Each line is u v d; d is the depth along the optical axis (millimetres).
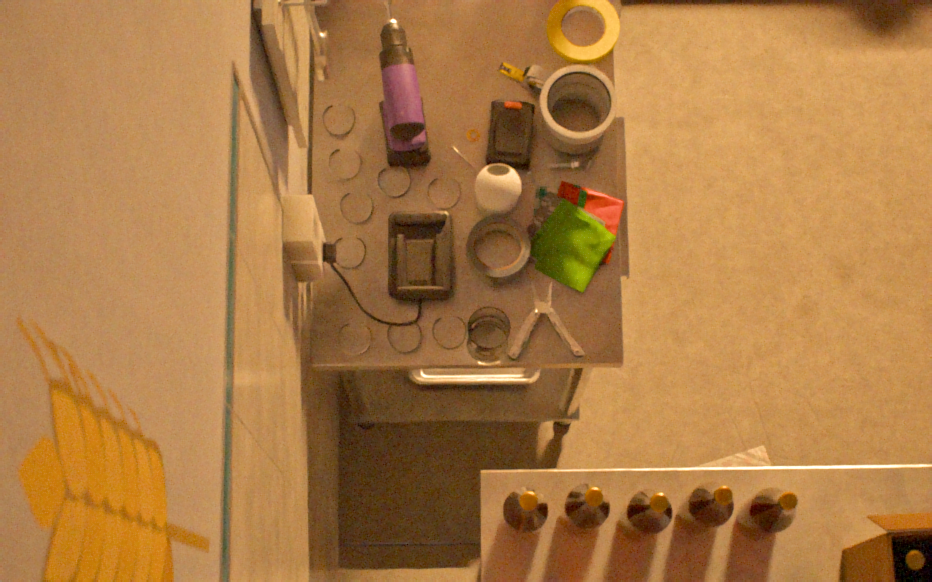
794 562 2846
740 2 4007
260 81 2266
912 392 3793
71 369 1126
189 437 1632
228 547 1900
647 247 3863
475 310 2920
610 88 2894
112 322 1268
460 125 2998
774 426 3770
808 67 3971
